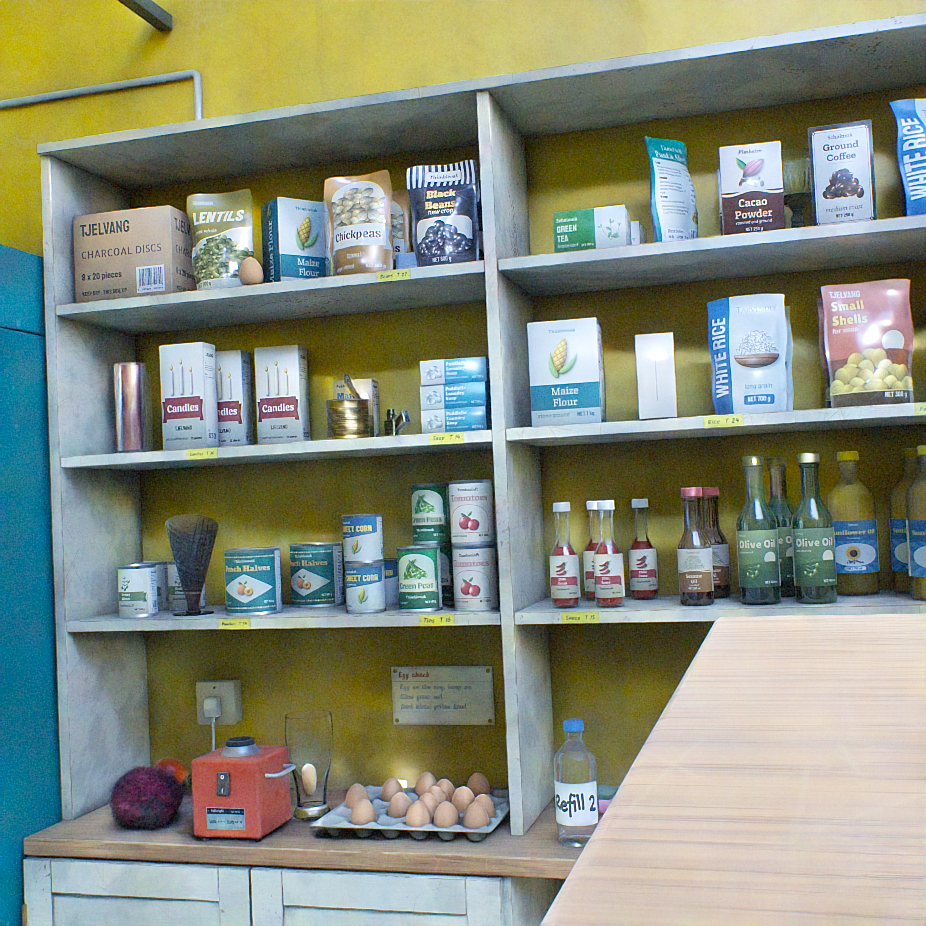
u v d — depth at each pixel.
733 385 1.833
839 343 1.798
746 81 1.912
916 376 1.966
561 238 1.899
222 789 1.891
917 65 1.874
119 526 2.278
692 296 2.070
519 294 2.039
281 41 2.297
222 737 2.301
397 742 2.203
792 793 0.187
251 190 2.308
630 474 2.093
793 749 0.218
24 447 2.073
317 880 1.827
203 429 2.079
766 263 1.932
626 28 2.112
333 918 1.825
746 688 0.289
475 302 2.178
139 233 2.110
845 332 1.794
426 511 2.079
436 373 1.950
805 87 1.953
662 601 1.946
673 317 2.078
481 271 1.898
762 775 0.200
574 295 2.128
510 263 1.885
